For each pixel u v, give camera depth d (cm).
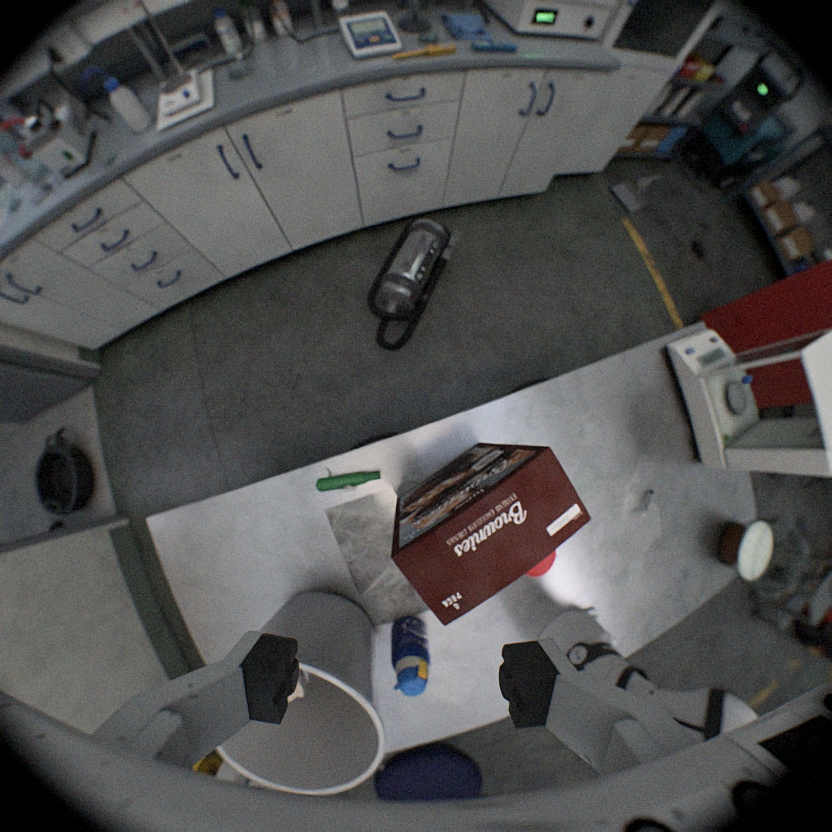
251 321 144.5
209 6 54.0
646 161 168.4
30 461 130.7
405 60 62.8
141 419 137.2
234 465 136.7
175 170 70.0
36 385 110.3
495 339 146.8
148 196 73.2
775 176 144.8
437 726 49.3
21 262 64.0
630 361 59.2
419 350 145.1
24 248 60.9
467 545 26.9
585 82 77.2
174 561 51.7
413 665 39.0
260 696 5.1
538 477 27.8
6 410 112.1
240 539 53.0
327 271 148.3
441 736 49.0
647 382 58.8
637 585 53.8
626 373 58.8
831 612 111.3
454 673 51.1
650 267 156.1
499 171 123.9
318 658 31.6
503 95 80.9
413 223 130.7
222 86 60.6
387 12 66.8
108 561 107.7
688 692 24.8
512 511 27.4
